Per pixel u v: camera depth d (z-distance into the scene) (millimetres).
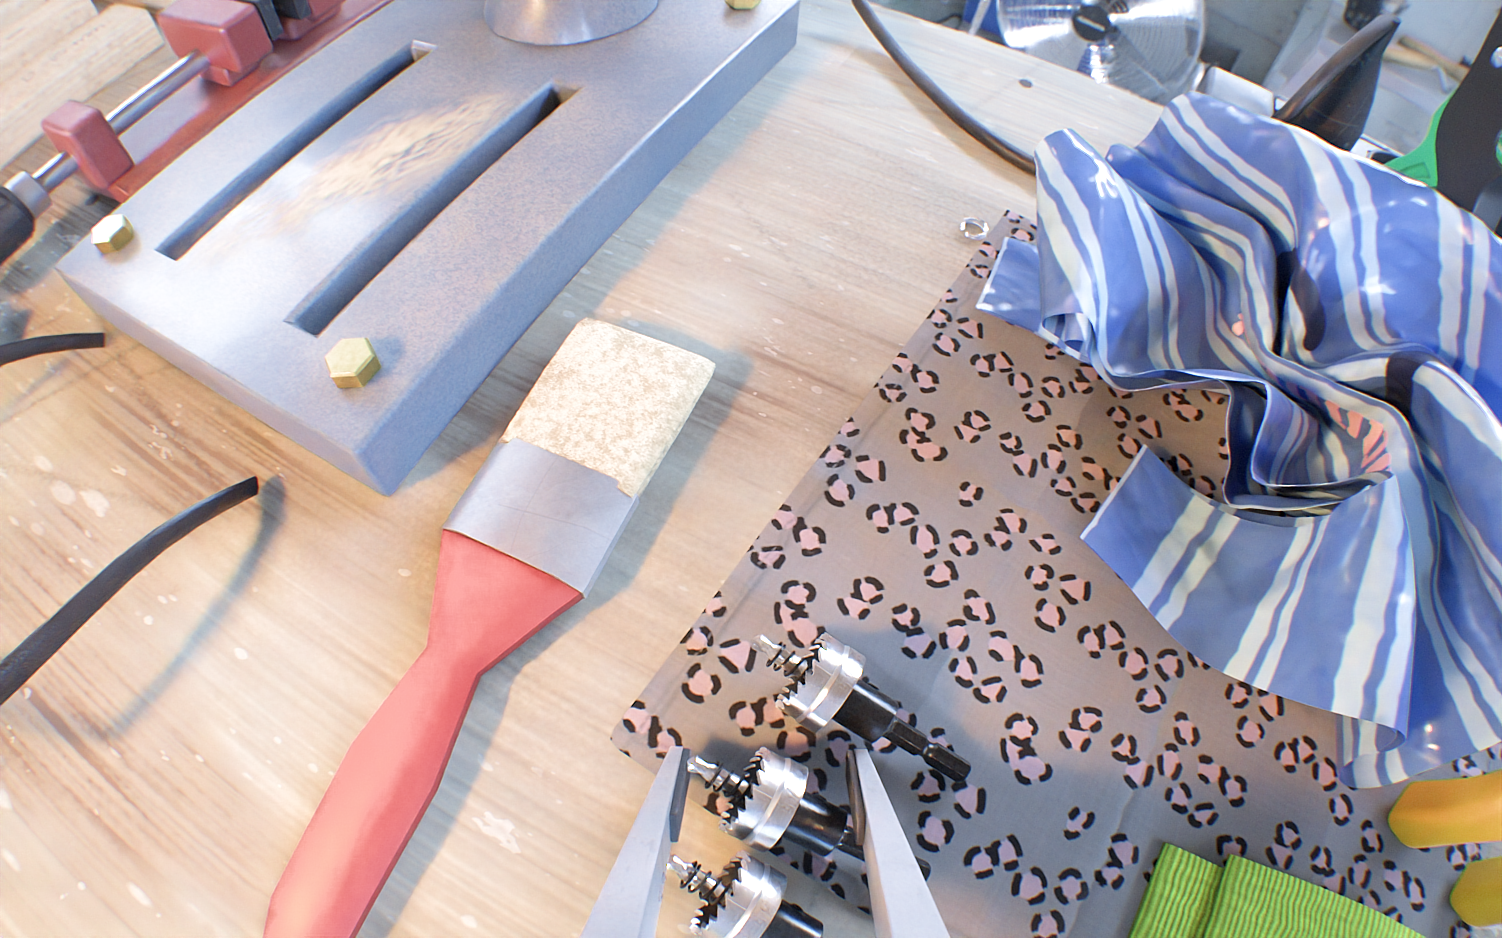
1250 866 195
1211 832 205
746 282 306
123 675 211
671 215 324
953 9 2052
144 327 247
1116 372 270
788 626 235
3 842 179
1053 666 231
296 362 239
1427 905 190
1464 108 232
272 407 232
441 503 251
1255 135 267
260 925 179
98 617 220
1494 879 175
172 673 214
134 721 204
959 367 288
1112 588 245
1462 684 191
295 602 229
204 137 302
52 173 284
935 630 236
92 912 174
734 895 173
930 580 244
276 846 191
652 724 218
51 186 286
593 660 227
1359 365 247
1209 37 1801
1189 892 193
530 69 327
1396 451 227
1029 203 341
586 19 333
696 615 236
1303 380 258
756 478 261
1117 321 270
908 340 295
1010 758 216
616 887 143
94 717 203
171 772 198
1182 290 282
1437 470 230
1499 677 188
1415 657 198
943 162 352
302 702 213
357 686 218
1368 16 1291
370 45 340
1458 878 194
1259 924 186
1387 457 231
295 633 224
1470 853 198
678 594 239
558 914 190
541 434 247
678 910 192
